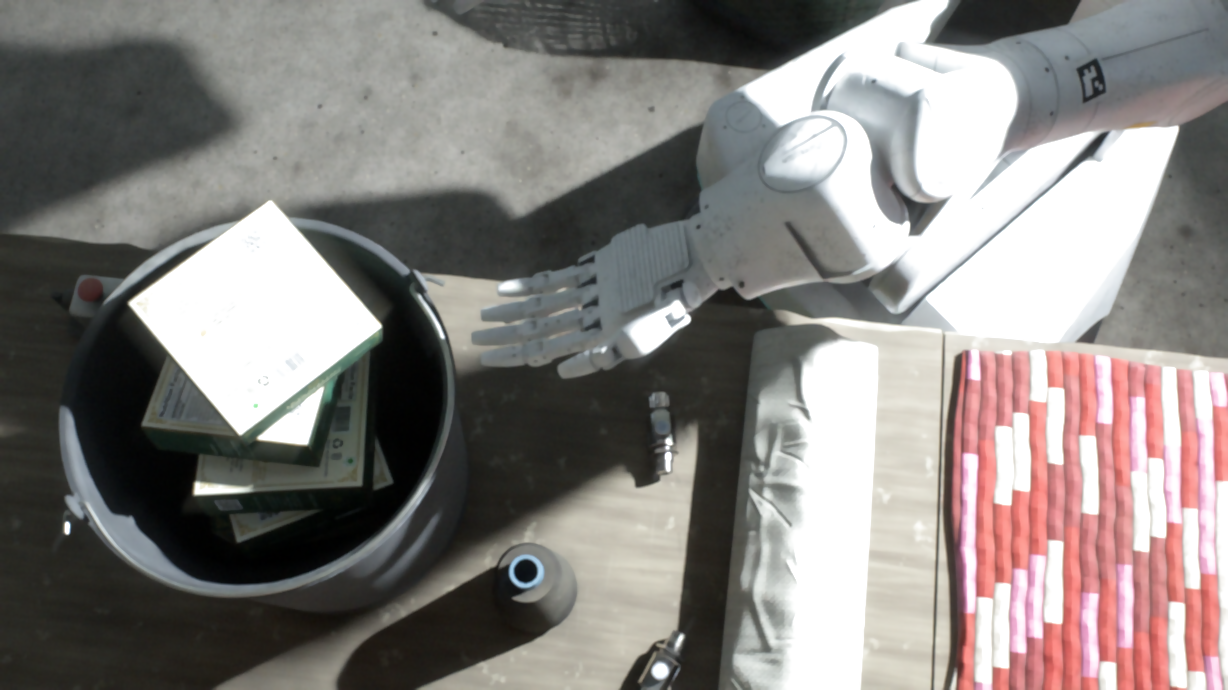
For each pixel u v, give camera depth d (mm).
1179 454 1111
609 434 1133
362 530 1087
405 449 1123
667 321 797
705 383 1149
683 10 2047
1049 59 791
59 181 1954
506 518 1108
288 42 2037
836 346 1096
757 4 1866
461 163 1954
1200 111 915
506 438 1133
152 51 2035
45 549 1103
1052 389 1134
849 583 1038
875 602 1078
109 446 922
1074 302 1455
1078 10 1105
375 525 1078
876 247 760
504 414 1141
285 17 2054
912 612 1074
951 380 1147
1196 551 1080
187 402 884
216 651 1071
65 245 1207
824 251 758
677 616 1076
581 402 1144
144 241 1915
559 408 1142
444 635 1073
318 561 1089
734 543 1060
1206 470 1105
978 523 1092
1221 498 1096
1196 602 1065
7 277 1196
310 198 1936
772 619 1008
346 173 1951
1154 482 1102
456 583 1088
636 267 804
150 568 828
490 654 1067
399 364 1130
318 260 875
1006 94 748
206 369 839
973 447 1116
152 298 845
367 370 941
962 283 1463
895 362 1153
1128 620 1061
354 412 921
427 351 1018
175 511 1018
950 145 733
